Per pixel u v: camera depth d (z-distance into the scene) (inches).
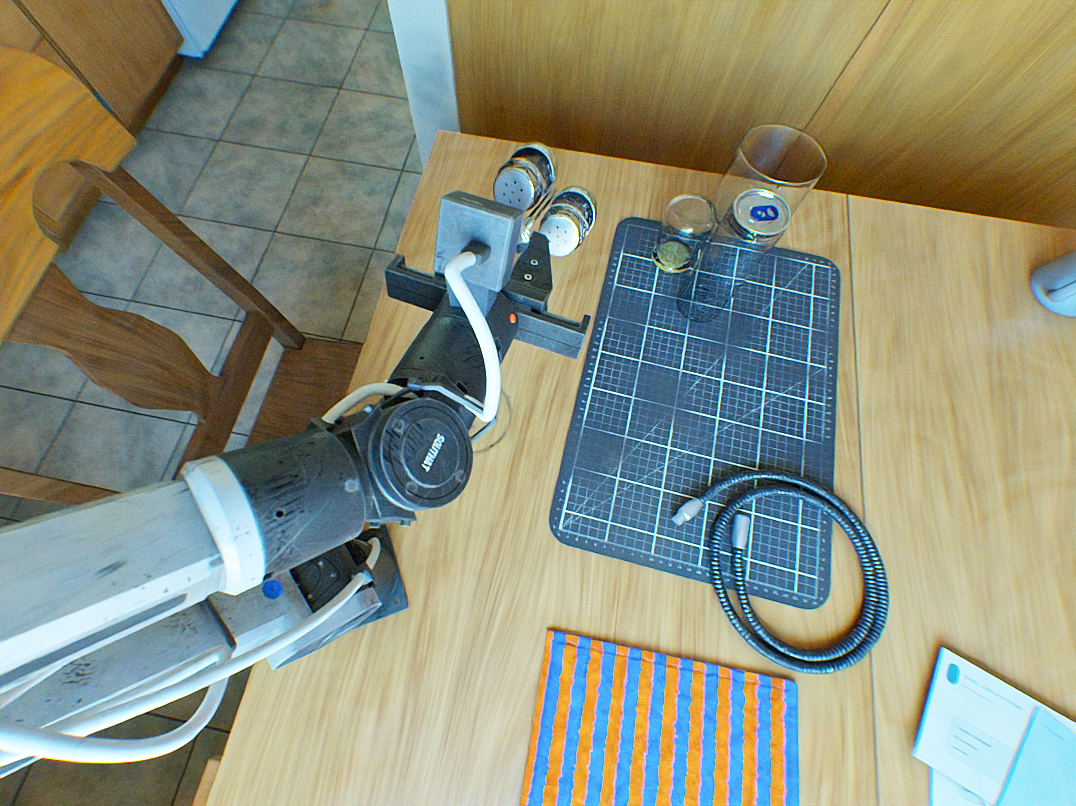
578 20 35.66
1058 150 37.56
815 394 21.48
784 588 18.67
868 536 19.05
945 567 19.11
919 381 21.89
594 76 39.29
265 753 16.74
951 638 18.23
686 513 19.04
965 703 17.18
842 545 19.36
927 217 25.12
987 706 17.15
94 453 50.46
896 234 24.72
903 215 25.15
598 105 41.55
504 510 19.70
